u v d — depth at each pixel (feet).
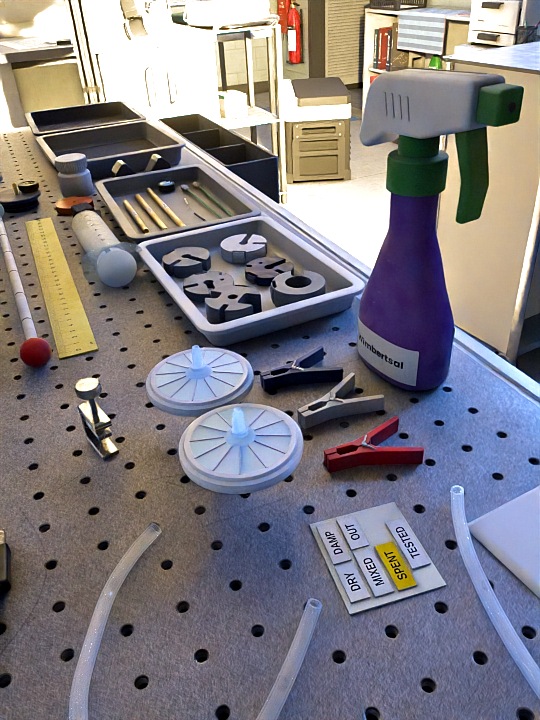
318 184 11.738
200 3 8.583
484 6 9.555
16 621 0.876
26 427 1.245
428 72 1.022
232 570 0.930
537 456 1.102
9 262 1.836
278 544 0.967
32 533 1.011
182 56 7.699
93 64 6.649
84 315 1.617
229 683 0.786
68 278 1.813
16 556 0.973
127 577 0.929
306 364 1.357
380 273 1.227
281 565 0.946
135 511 1.040
